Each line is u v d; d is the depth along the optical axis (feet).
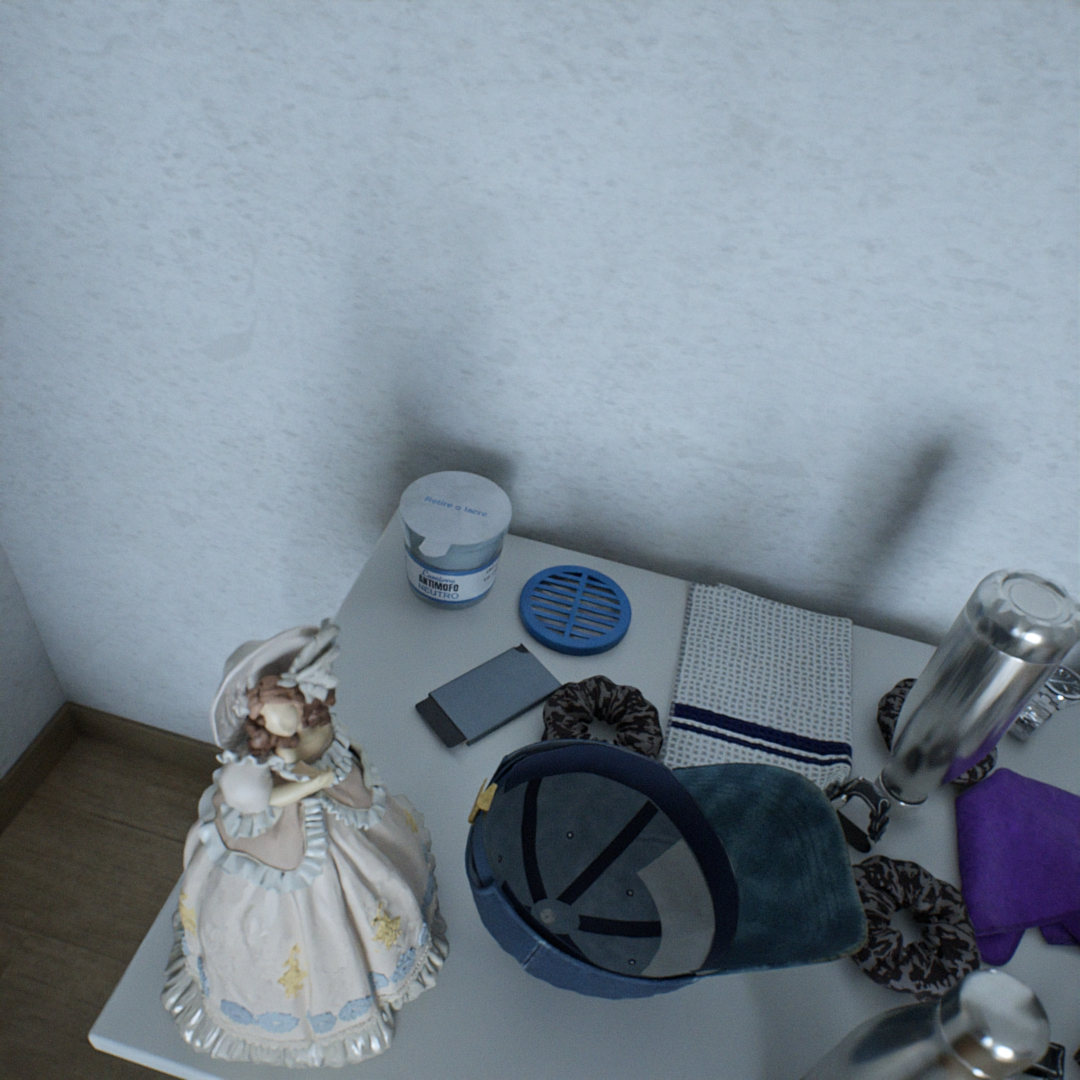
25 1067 3.835
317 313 2.798
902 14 1.910
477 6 2.111
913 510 2.716
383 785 1.851
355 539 3.440
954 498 2.653
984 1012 1.258
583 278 2.494
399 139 2.367
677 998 2.025
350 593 2.818
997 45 1.903
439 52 2.200
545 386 2.761
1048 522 2.625
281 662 1.435
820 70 2.017
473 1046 1.902
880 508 2.741
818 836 2.012
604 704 2.503
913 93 2.000
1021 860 2.330
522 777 2.045
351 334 2.818
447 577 2.688
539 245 2.463
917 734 2.176
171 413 3.247
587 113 2.205
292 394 3.042
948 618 2.955
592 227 2.392
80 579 4.091
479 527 2.640
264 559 3.659
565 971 1.714
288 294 2.779
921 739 2.169
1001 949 2.193
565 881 2.172
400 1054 1.875
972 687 2.001
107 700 4.771
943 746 2.130
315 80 2.323
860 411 2.545
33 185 2.755
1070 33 1.858
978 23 1.887
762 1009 2.029
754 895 1.977
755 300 2.409
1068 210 2.075
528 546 3.076
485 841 2.065
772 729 2.580
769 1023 2.008
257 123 2.438
